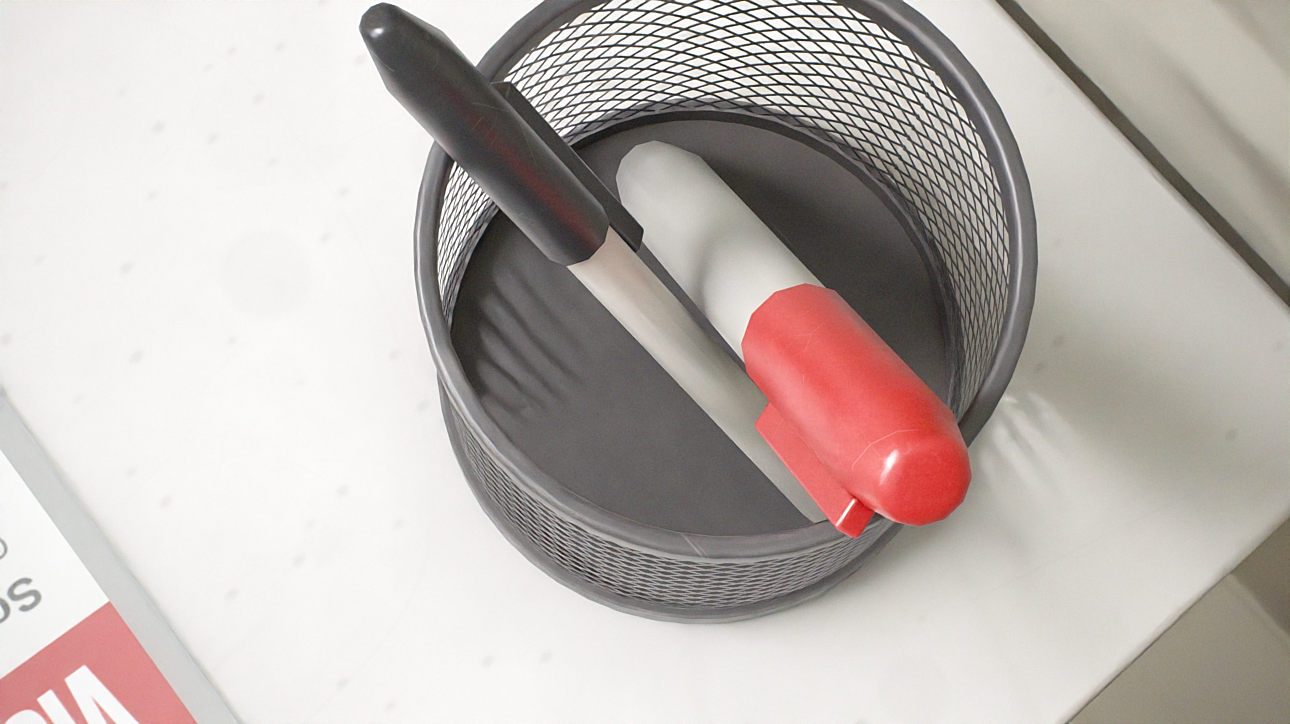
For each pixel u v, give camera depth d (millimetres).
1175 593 560
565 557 555
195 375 562
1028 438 563
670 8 573
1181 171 578
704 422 559
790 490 539
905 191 569
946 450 436
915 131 518
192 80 570
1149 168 571
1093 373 565
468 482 551
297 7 572
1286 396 565
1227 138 547
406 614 556
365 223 566
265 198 567
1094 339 566
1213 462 563
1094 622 559
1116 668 558
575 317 562
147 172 567
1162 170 586
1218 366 566
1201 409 564
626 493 557
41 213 565
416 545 558
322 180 567
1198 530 561
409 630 556
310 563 557
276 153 568
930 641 557
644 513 557
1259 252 576
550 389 560
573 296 562
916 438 436
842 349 459
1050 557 560
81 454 559
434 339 464
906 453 435
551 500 461
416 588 557
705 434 559
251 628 555
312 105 569
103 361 562
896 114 571
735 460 558
